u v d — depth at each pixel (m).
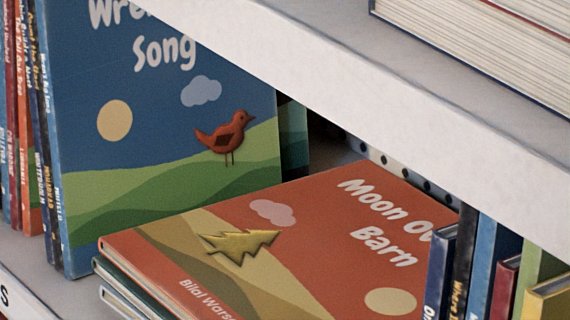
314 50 0.685
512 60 0.645
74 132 0.998
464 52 0.669
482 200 0.617
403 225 1.027
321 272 0.967
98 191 1.019
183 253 0.978
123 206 1.034
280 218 1.026
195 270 0.960
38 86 0.992
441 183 0.635
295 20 0.703
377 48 0.679
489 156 0.607
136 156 1.032
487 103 0.633
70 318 0.982
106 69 1.003
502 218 0.610
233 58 0.739
